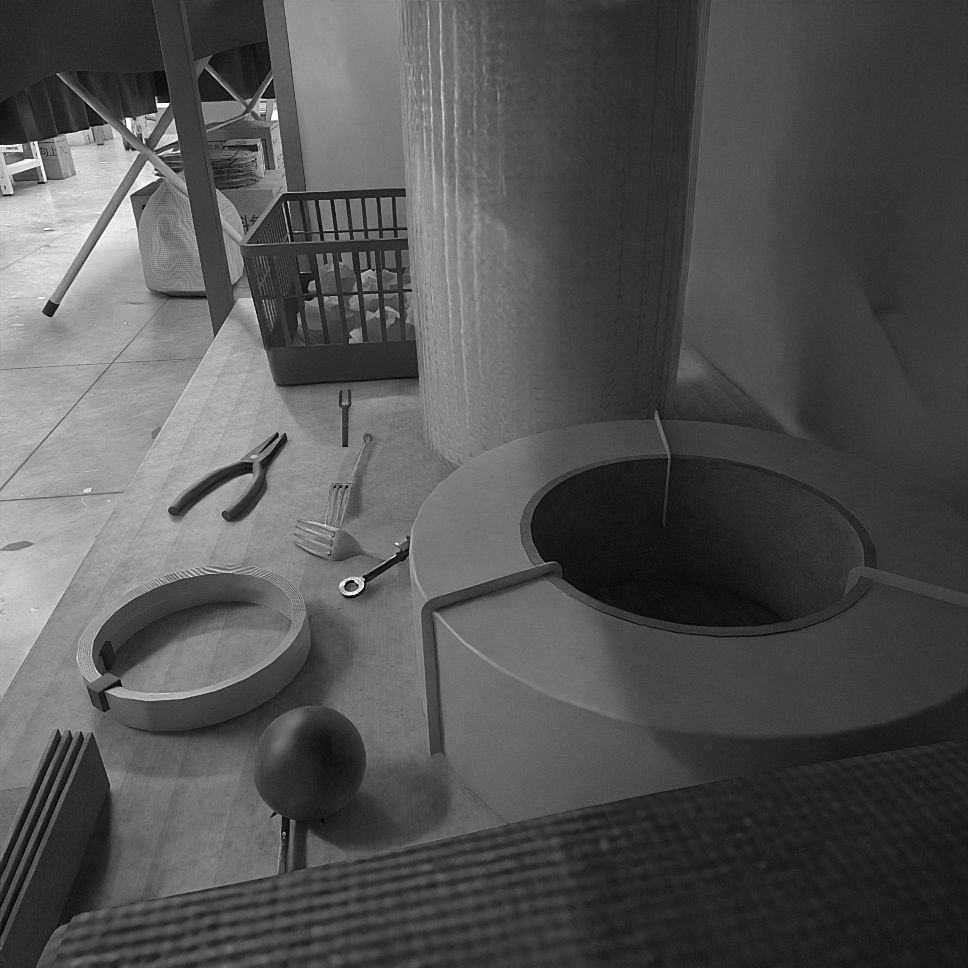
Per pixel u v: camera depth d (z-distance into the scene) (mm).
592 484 555
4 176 3852
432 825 418
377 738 472
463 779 439
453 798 433
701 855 240
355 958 214
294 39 1350
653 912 224
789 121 854
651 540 591
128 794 440
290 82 1375
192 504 726
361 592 592
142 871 397
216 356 1090
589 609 411
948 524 477
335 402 935
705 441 585
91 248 1924
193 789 442
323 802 399
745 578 578
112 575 628
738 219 998
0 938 326
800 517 526
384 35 1362
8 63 1641
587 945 216
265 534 678
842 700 350
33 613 924
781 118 871
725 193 1031
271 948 218
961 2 590
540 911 225
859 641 385
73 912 379
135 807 432
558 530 548
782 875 233
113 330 1900
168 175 1844
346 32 1354
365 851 405
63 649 550
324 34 1351
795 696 353
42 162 4381
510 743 390
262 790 402
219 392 971
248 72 3319
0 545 1057
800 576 537
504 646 387
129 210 3451
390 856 246
